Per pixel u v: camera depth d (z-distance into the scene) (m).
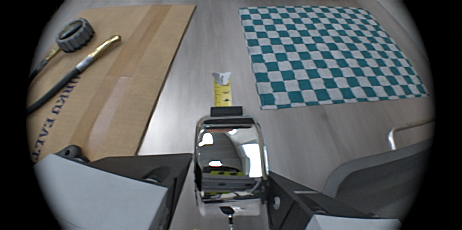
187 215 0.171
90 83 0.254
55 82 0.258
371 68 0.272
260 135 0.102
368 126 0.219
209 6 0.365
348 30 0.325
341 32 0.320
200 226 0.166
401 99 0.242
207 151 0.094
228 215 0.100
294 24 0.329
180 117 0.228
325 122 0.223
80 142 0.205
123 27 0.326
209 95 0.245
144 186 0.051
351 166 0.130
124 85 0.251
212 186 0.089
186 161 0.095
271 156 0.201
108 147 0.202
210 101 0.240
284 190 0.083
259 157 0.094
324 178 0.188
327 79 0.259
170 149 0.206
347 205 0.075
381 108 0.233
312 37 0.309
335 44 0.300
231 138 0.098
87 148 0.201
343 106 0.235
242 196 0.092
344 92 0.246
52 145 0.202
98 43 0.304
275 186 0.094
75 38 0.279
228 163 0.092
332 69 0.269
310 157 0.200
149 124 0.223
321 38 0.308
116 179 0.050
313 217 0.056
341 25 0.332
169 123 0.223
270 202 0.097
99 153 0.198
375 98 0.241
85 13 0.368
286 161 0.198
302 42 0.301
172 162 0.087
